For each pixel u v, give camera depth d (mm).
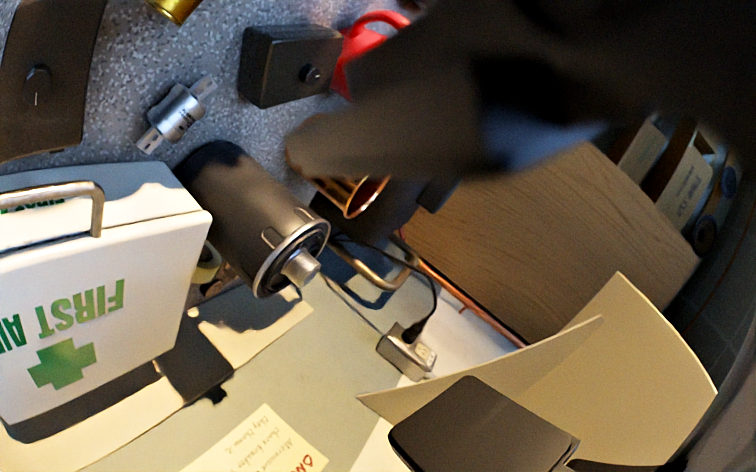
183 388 271
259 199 200
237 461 240
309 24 221
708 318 885
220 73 192
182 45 152
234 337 375
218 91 202
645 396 140
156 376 261
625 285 269
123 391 219
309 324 490
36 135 78
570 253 750
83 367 132
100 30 99
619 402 164
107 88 126
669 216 910
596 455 139
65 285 99
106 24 100
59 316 100
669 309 1310
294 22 213
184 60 160
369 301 643
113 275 129
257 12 179
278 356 400
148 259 150
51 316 95
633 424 130
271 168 332
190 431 239
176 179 189
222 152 218
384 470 318
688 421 75
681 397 101
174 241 162
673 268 613
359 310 598
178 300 202
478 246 855
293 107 291
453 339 690
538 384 297
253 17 180
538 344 298
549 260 777
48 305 91
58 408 138
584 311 319
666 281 626
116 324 150
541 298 798
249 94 206
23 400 65
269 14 188
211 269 254
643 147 933
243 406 305
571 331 281
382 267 803
